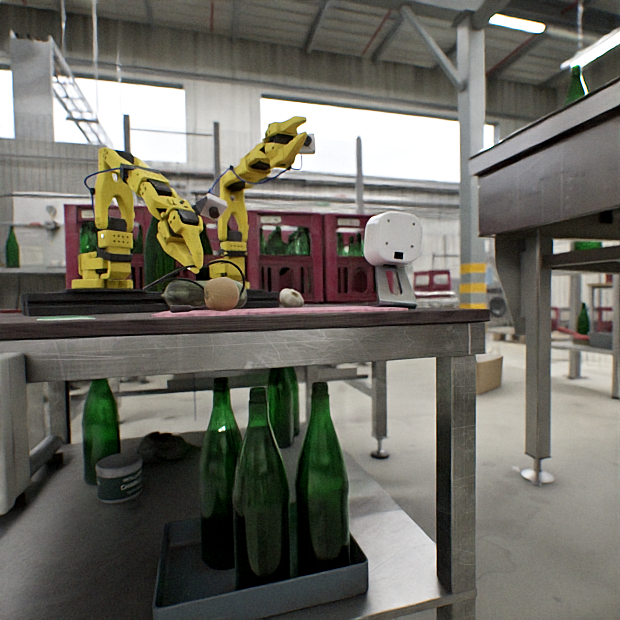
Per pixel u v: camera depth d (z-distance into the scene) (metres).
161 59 6.786
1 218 3.065
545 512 1.173
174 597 0.576
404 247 0.635
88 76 6.597
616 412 2.152
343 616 0.542
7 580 0.623
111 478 0.856
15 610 0.561
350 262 1.561
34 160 3.112
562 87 8.887
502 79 8.644
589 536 1.052
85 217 1.306
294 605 0.549
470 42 3.743
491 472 1.450
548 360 1.360
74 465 1.068
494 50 7.617
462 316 0.554
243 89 7.172
